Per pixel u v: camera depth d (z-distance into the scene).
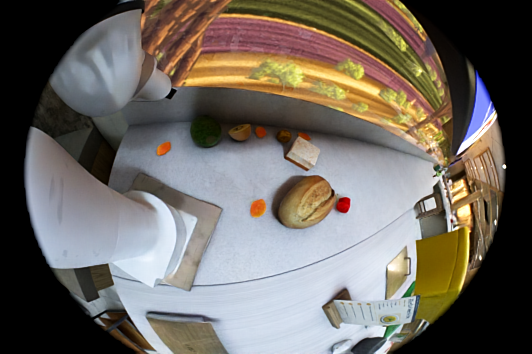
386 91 0.289
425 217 1.951
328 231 0.311
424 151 0.890
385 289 0.253
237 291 0.195
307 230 0.298
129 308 0.081
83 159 0.198
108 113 0.065
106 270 0.177
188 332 0.092
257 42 0.175
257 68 0.235
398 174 0.585
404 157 0.760
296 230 0.291
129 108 0.229
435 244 0.533
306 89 0.301
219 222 0.255
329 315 0.177
